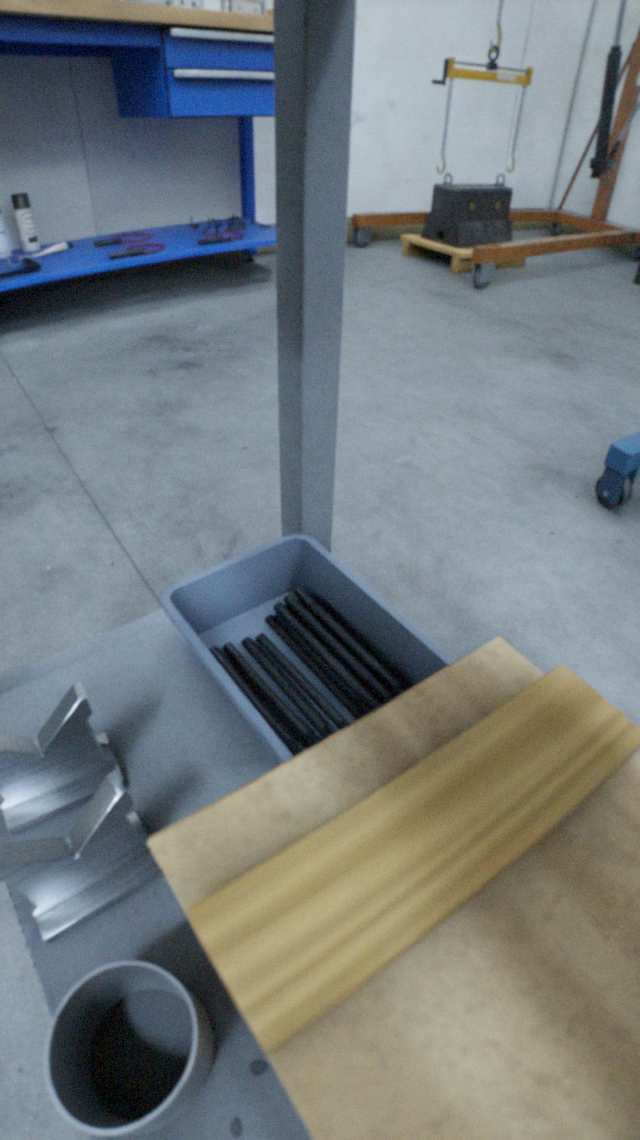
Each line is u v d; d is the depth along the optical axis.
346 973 0.194
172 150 2.157
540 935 0.219
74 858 0.400
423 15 2.356
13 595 0.915
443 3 2.371
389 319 1.967
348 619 0.653
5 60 1.692
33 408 1.413
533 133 3.106
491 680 0.320
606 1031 0.191
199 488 1.155
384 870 0.224
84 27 1.349
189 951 0.412
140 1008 0.380
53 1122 0.430
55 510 1.090
